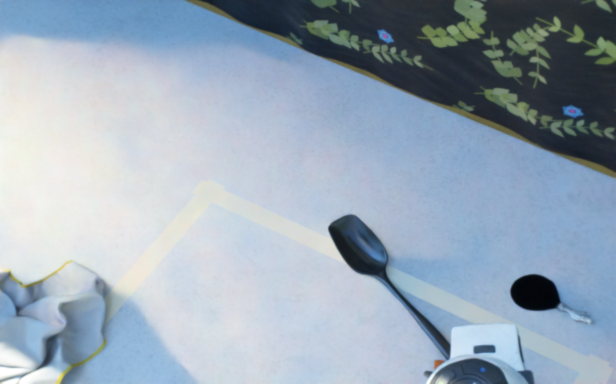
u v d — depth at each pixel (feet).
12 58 5.775
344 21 5.474
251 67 5.752
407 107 5.606
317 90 5.667
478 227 5.200
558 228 5.199
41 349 4.717
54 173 5.364
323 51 5.754
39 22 5.919
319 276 5.046
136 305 4.958
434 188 5.325
